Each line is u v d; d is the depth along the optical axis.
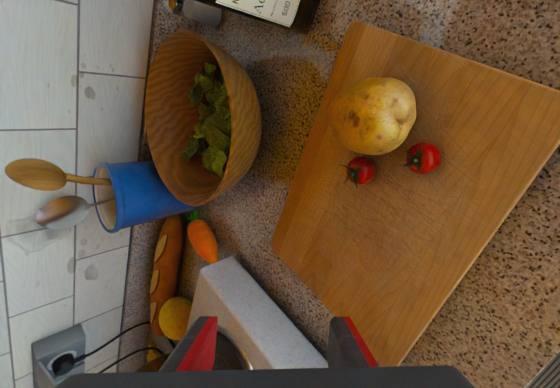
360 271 0.357
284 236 0.436
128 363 0.878
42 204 0.533
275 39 0.438
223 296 0.464
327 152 0.371
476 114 0.263
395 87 0.254
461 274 0.284
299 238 0.417
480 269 0.294
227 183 0.397
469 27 0.279
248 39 0.475
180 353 0.096
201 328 0.115
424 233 0.303
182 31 0.406
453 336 0.317
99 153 0.560
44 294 0.613
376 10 0.335
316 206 0.391
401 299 0.327
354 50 0.332
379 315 0.347
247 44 0.478
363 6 0.345
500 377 0.292
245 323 0.435
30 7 0.409
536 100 0.235
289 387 0.066
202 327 0.116
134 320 0.812
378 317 0.348
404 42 0.296
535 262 0.265
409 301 0.321
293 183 0.413
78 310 0.687
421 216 0.303
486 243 0.269
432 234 0.298
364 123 0.254
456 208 0.281
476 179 0.268
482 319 0.297
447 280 0.293
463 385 0.071
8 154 0.466
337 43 0.372
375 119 0.250
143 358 0.916
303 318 0.460
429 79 0.285
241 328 0.433
